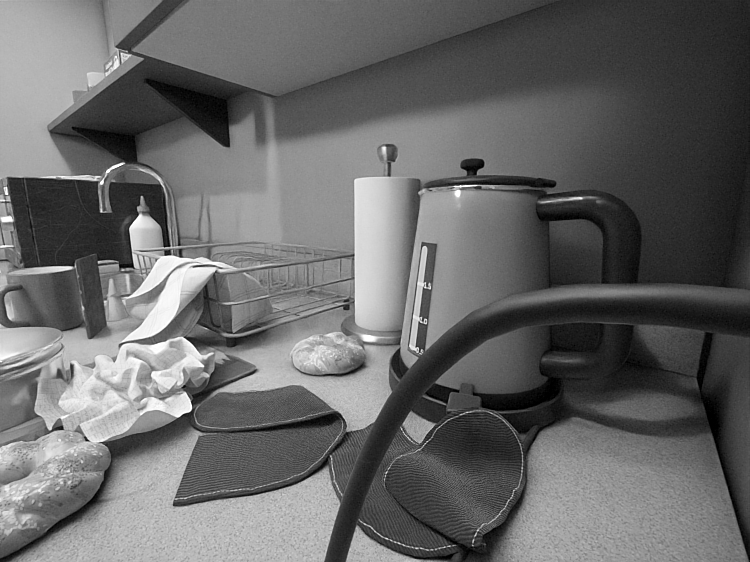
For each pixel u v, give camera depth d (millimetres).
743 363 274
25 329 337
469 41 517
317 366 393
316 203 780
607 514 216
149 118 1142
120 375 323
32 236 953
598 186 441
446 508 196
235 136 949
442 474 225
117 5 543
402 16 476
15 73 1266
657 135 399
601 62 422
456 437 253
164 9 467
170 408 310
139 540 198
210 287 479
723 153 367
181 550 192
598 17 417
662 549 194
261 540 198
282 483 236
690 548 195
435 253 310
